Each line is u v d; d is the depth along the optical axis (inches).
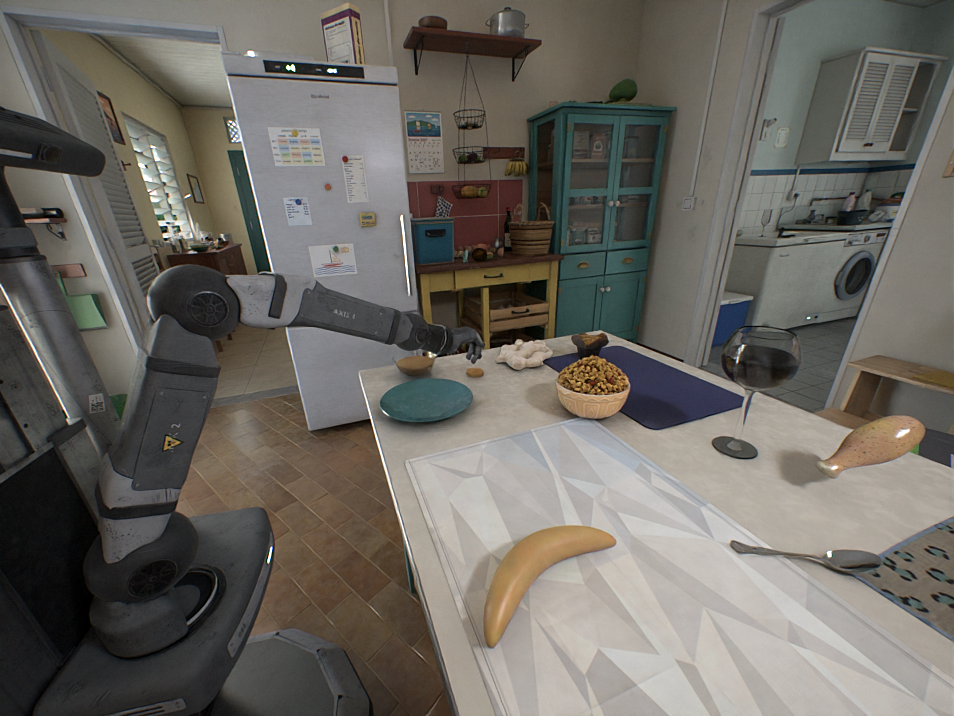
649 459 24.35
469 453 25.70
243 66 59.60
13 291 19.35
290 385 112.63
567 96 105.06
